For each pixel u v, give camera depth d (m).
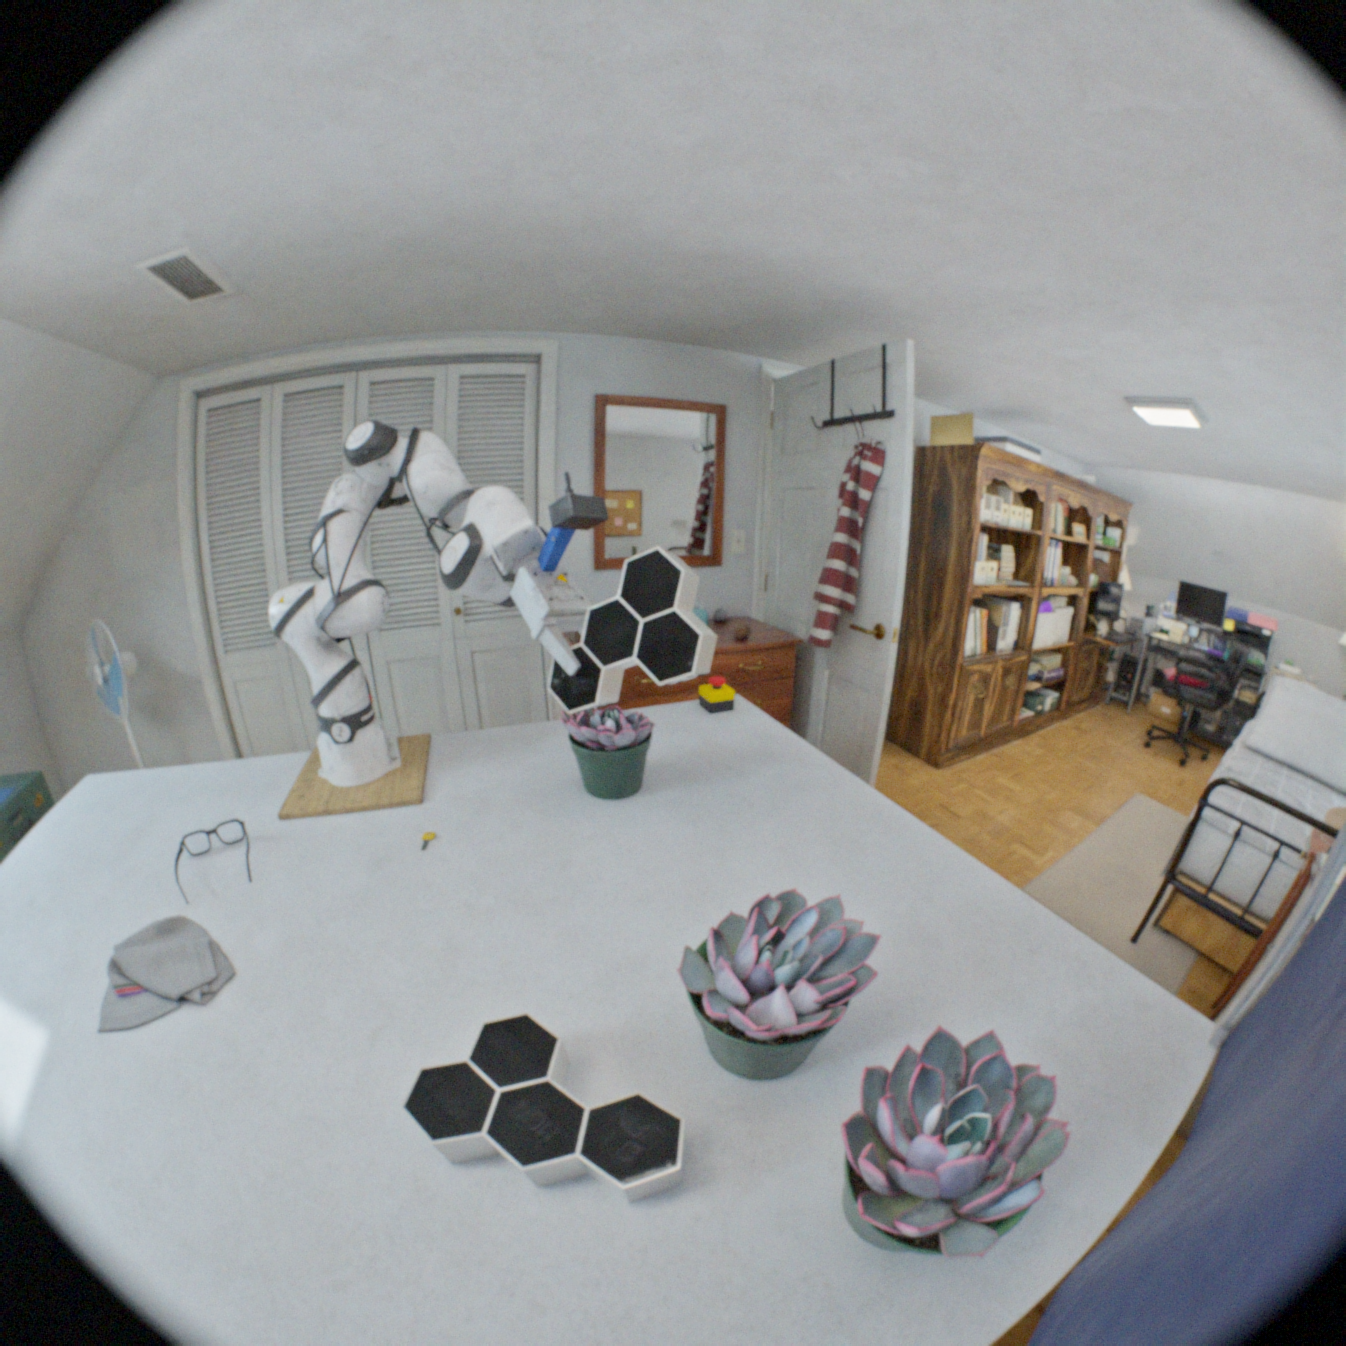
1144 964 1.195
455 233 0.853
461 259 0.995
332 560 0.741
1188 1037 0.307
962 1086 0.259
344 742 0.789
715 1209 0.254
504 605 0.829
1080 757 2.808
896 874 0.682
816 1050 0.414
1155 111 0.222
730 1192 0.270
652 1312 0.161
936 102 0.414
